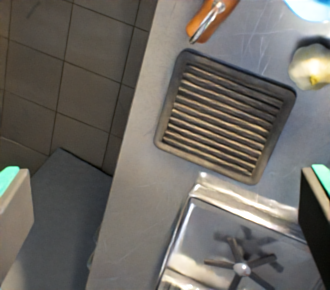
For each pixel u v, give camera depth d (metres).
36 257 1.595
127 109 1.806
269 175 0.678
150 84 0.666
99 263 0.858
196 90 0.648
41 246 1.629
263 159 0.661
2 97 1.949
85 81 1.803
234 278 0.746
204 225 0.746
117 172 0.753
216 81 0.634
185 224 0.756
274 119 0.635
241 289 0.784
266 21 0.582
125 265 0.841
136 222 0.789
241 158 0.676
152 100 0.677
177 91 0.656
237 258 0.726
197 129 0.669
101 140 1.906
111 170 1.960
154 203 0.760
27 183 0.106
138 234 0.800
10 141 2.045
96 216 1.794
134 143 0.719
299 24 0.573
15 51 1.831
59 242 1.664
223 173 0.689
